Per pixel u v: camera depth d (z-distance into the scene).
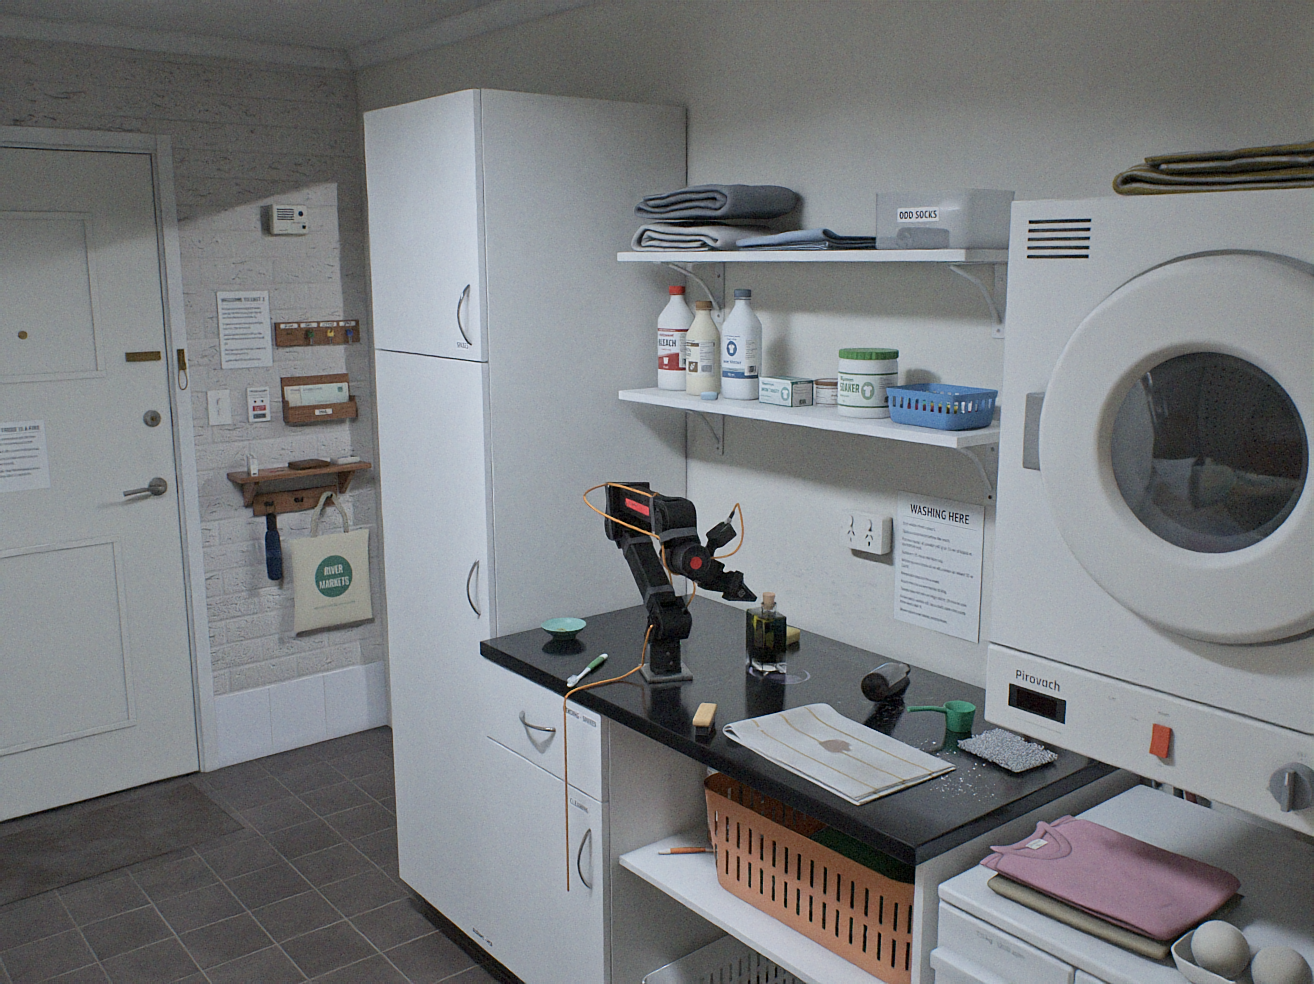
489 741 2.666
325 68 4.045
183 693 4.054
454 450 2.704
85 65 3.595
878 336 2.442
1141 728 1.526
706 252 2.475
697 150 2.801
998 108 2.162
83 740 3.874
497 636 2.693
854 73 2.410
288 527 4.197
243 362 4.011
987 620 2.315
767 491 2.753
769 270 2.663
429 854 3.058
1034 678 1.642
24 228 3.560
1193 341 1.376
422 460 2.831
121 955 3.046
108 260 3.715
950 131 2.248
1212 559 1.395
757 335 2.551
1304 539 1.305
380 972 2.968
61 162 3.596
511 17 3.293
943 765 1.966
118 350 3.771
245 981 2.934
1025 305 1.589
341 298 4.196
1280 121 1.790
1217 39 1.847
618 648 2.583
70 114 3.589
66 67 3.565
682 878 2.300
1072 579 1.583
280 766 4.174
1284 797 1.360
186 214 3.835
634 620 2.781
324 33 3.728
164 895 3.332
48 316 3.634
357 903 3.286
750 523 2.812
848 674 2.416
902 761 1.985
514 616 2.712
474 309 2.563
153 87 3.723
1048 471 1.547
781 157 2.594
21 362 3.606
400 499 2.946
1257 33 1.800
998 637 1.686
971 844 1.801
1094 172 2.032
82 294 3.683
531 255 2.605
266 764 4.191
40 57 3.519
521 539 2.694
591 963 2.442
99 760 3.914
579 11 3.088
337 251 4.162
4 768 3.739
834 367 2.546
